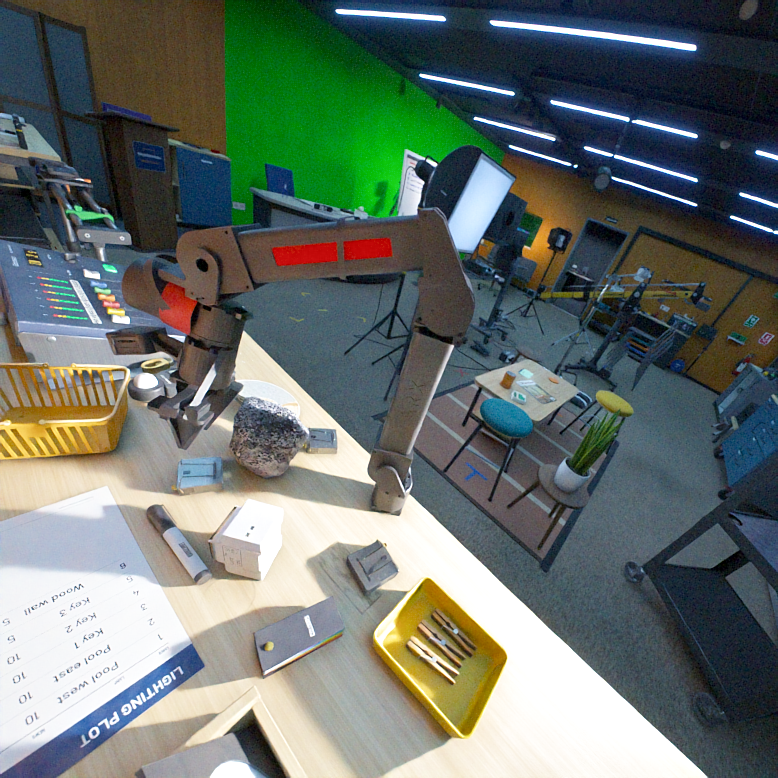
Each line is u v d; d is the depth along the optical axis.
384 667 0.372
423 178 2.271
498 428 1.702
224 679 0.317
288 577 0.415
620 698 0.427
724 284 6.137
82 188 1.065
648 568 1.658
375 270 0.322
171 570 0.375
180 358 0.378
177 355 0.380
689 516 2.524
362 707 0.336
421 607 0.437
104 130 3.166
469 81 4.278
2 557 0.325
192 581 0.374
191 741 0.231
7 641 0.279
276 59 3.917
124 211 2.888
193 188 3.766
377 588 0.439
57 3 2.579
